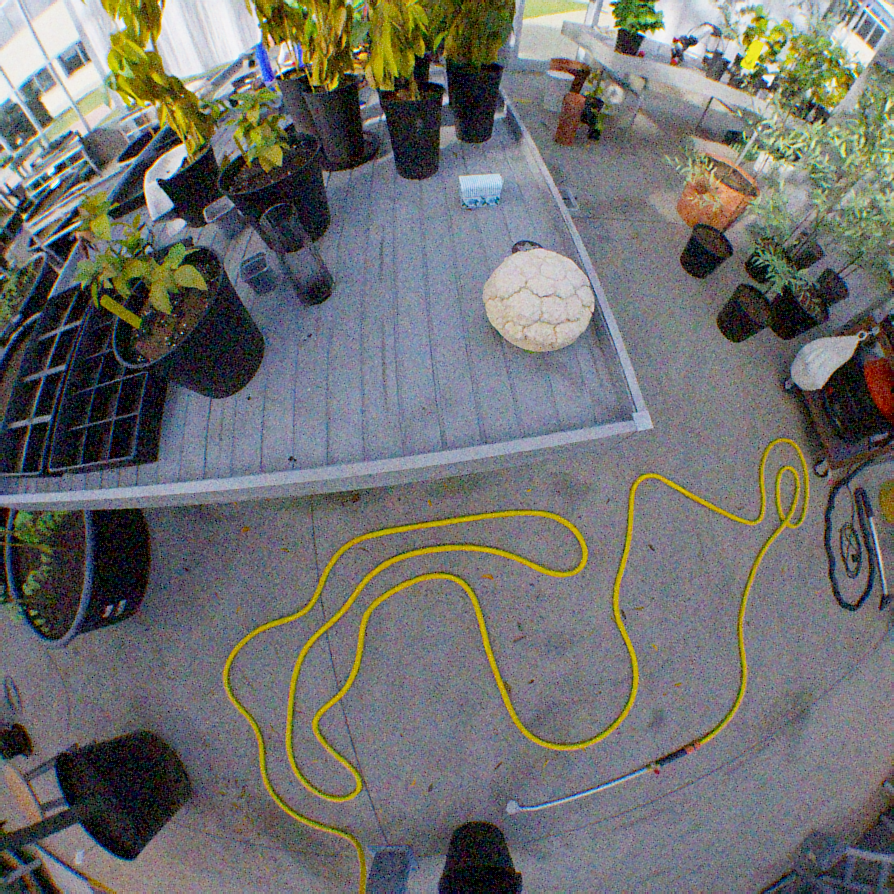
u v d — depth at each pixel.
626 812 0.777
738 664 1.052
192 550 1.003
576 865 0.653
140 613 0.843
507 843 0.701
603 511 1.267
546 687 0.997
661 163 2.342
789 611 1.147
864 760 0.760
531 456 0.557
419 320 0.620
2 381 0.762
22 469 0.330
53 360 0.443
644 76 1.676
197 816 0.499
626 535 1.239
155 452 0.454
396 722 0.890
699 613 1.136
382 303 0.627
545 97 2.423
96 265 0.232
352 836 0.641
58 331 0.463
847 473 1.434
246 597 0.981
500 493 1.256
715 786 0.813
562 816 0.769
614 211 1.957
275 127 0.470
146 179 0.490
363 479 0.497
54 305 0.496
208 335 0.391
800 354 1.319
